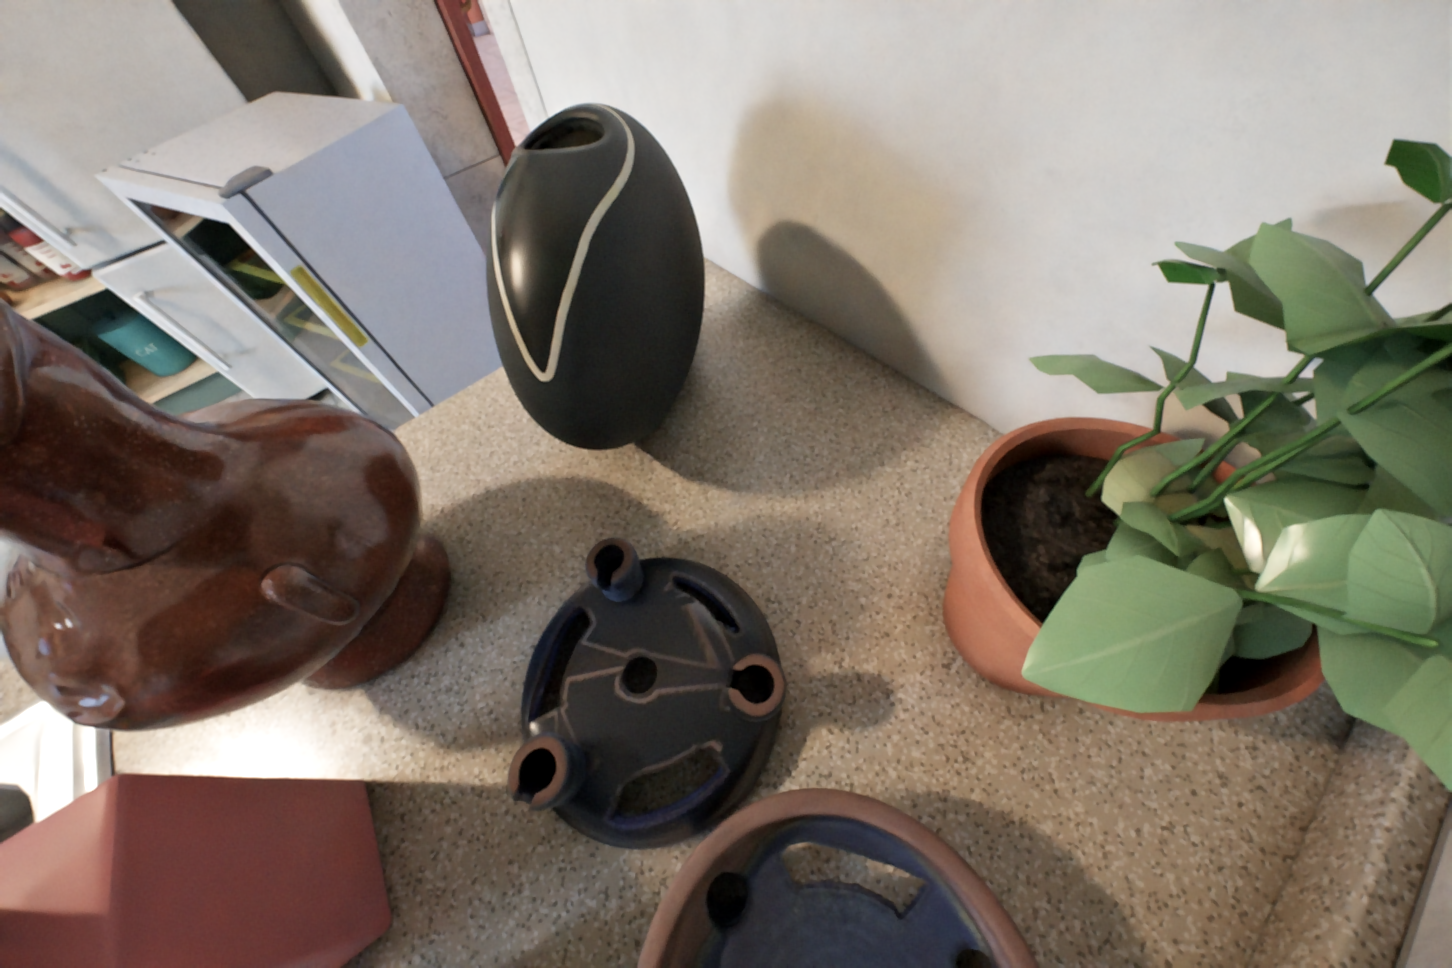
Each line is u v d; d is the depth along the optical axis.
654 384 0.287
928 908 0.197
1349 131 0.171
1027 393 0.331
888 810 0.201
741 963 0.193
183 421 0.212
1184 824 0.229
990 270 0.300
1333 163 0.178
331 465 0.236
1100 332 0.272
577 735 0.253
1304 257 0.134
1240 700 0.156
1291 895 0.207
